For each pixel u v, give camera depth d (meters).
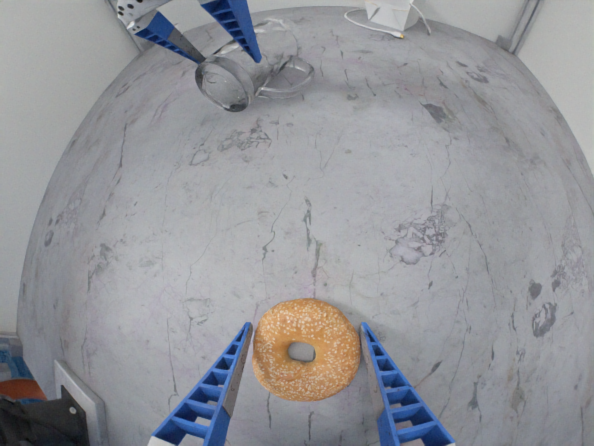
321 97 0.259
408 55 0.290
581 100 0.145
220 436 0.074
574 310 0.114
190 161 0.248
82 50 0.299
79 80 0.342
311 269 0.188
